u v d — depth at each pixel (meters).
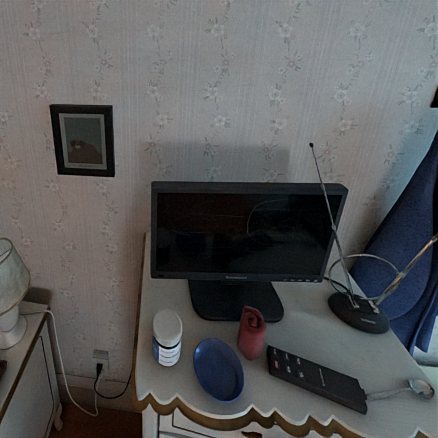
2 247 0.861
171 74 0.724
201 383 0.480
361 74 0.670
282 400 0.472
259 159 0.775
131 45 0.711
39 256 0.999
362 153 0.735
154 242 0.608
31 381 0.903
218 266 0.623
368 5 0.621
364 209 0.788
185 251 0.612
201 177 0.815
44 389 1.005
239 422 0.452
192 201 0.568
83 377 1.205
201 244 0.604
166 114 0.762
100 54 0.728
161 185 0.566
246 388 0.488
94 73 0.747
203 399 0.474
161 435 0.557
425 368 0.890
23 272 0.826
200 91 0.730
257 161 0.777
